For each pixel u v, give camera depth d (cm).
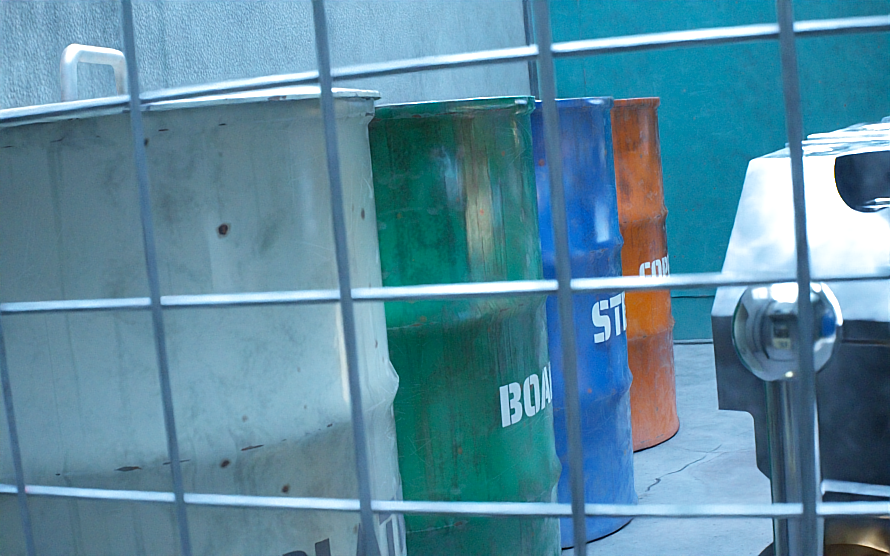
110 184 68.7
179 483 35.7
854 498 64.7
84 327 69.2
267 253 73.2
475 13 262.3
